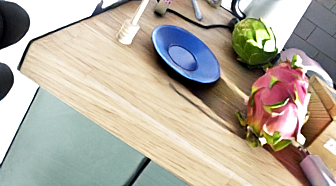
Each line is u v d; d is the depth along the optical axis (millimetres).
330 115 288
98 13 291
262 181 203
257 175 206
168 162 194
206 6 662
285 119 231
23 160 279
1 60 171
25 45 187
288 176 230
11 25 65
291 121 232
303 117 243
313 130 299
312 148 293
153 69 249
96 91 188
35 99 257
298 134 233
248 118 246
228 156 204
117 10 317
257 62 400
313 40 799
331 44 795
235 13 556
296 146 289
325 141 289
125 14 321
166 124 194
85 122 256
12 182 289
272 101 239
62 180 279
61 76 189
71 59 193
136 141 194
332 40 791
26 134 270
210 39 440
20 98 234
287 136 235
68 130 261
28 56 188
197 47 339
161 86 233
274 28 525
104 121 193
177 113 213
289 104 238
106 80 196
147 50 275
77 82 188
